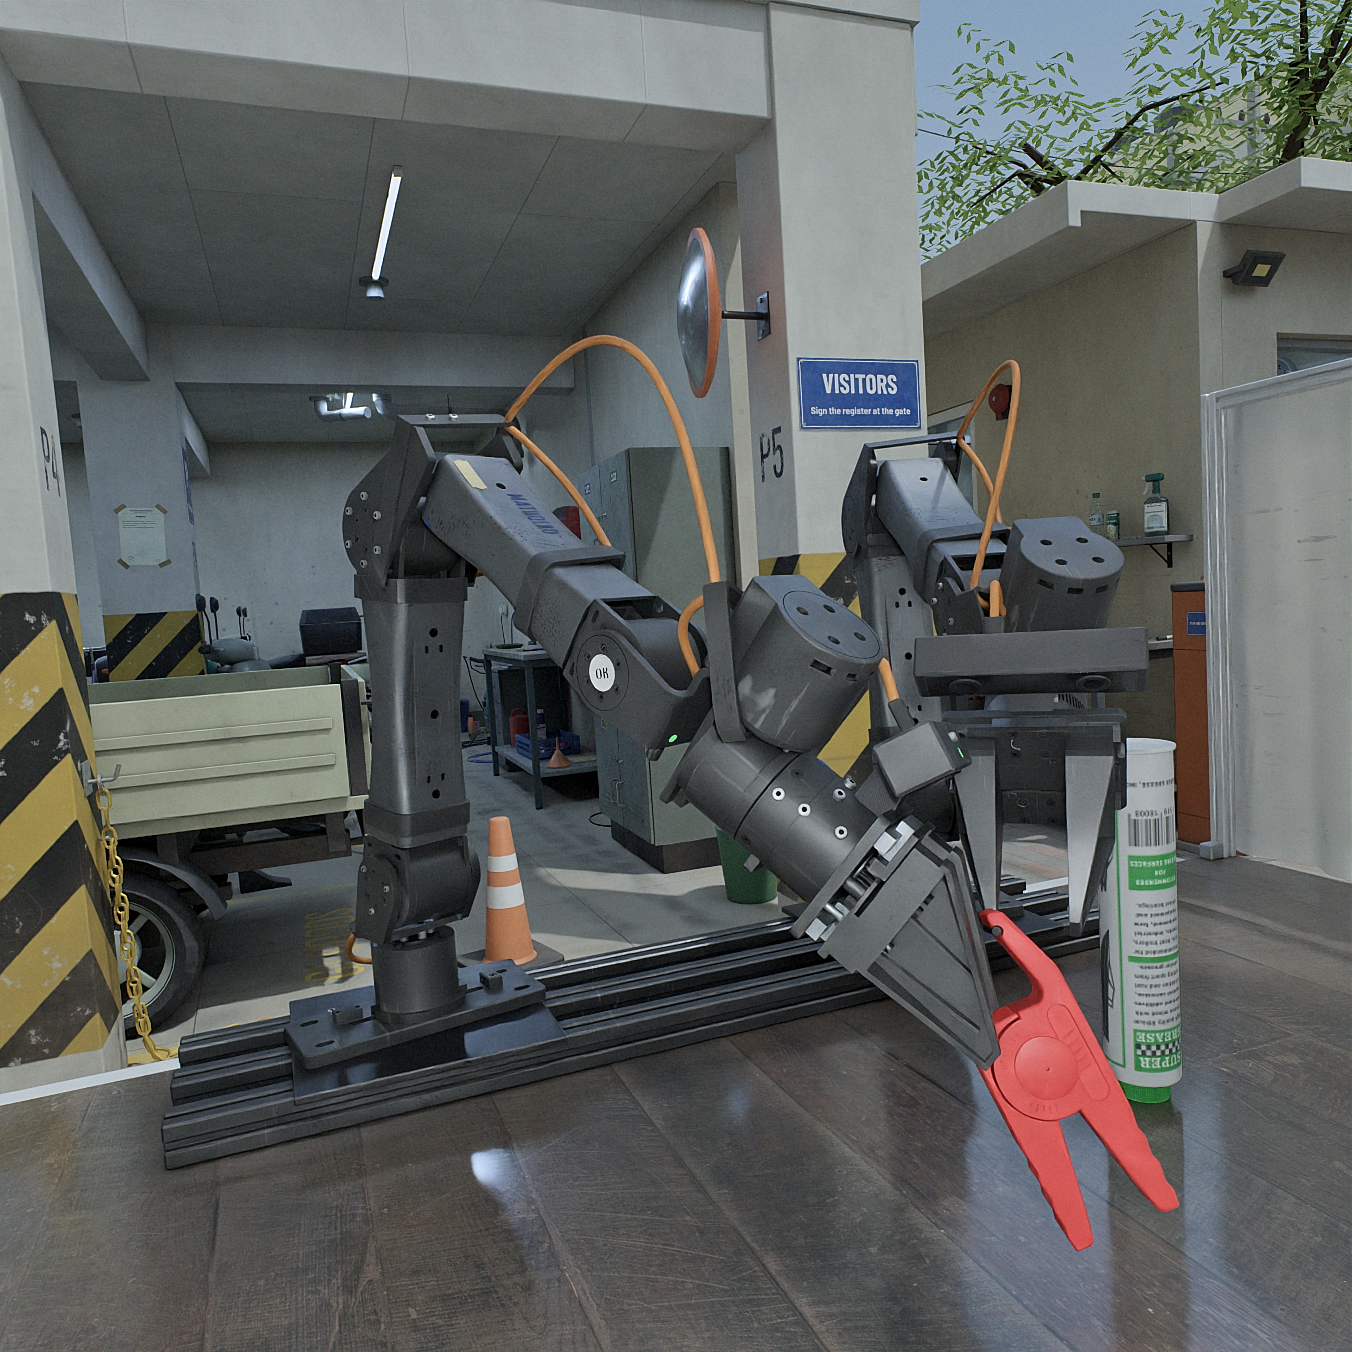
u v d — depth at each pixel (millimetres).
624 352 5200
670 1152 650
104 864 2540
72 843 2297
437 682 740
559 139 3518
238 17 2346
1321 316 4282
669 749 4058
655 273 4685
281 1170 659
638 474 3954
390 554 697
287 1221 603
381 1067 717
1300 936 955
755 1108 699
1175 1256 523
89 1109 762
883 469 879
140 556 5331
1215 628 1207
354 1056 738
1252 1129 635
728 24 2759
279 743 2770
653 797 4045
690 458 528
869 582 938
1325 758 1133
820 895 480
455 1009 786
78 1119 748
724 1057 779
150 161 3494
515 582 617
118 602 5308
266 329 5509
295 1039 751
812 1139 655
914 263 2975
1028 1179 597
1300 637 1153
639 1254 551
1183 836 3970
